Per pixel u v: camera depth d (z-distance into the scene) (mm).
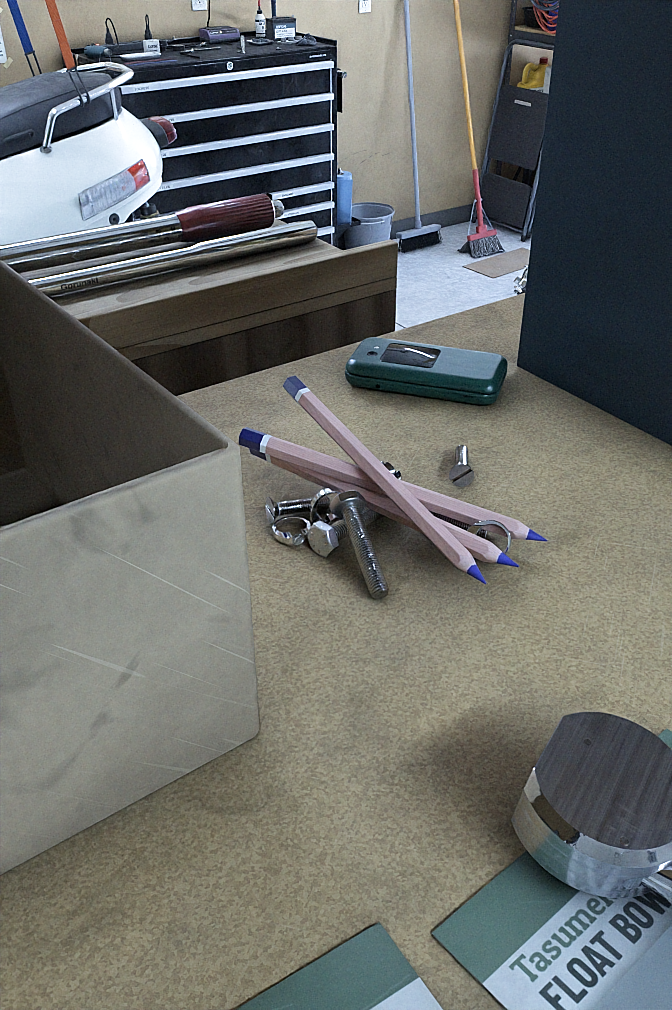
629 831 309
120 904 325
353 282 784
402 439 590
